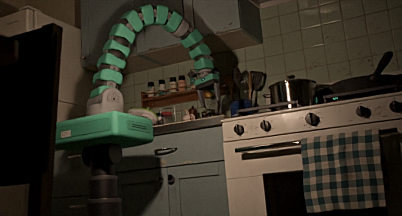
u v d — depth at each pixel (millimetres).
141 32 3051
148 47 3004
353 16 2726
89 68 3272
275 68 2902
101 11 3260
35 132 1128
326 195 1917
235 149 2150
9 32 3011
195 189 2372
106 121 2004
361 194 1860
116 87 2262
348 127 1985
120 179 2592
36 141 1121
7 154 1142
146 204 2495
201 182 2362
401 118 1909
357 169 1883
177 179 2422
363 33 2683
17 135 1145
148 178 2507
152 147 2528
